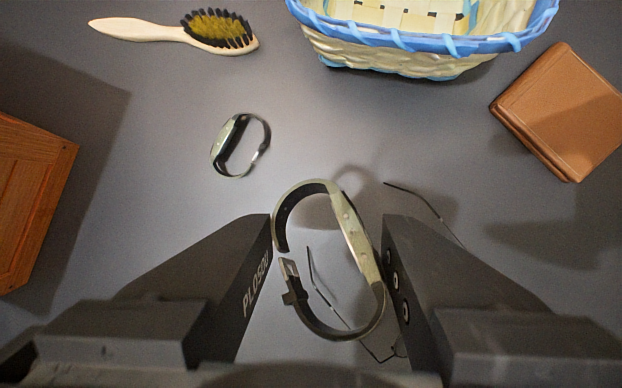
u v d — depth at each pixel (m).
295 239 0.313
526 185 0.298
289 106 0.312
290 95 0.311
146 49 0.320
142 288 0.087
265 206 0.314
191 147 0.318
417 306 0.079
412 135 0.304
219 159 0.317
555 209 0.297
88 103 0.325
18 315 0.333
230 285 0.087
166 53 0.319
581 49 0.294
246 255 0.103
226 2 0.314
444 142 0.303
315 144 0.310
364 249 0.114
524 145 0.298
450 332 0.060
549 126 0.278
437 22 0.297
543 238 0.298
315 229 0.312
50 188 0.309
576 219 0.296
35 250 0.324
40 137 0.274
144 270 0.323
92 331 0.062
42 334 0.062
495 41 0.178
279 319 0.315
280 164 0.313
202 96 0.317
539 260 0.299
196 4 0.316
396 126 0.305
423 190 0.304
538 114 0.278
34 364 0.068
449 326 0.061
